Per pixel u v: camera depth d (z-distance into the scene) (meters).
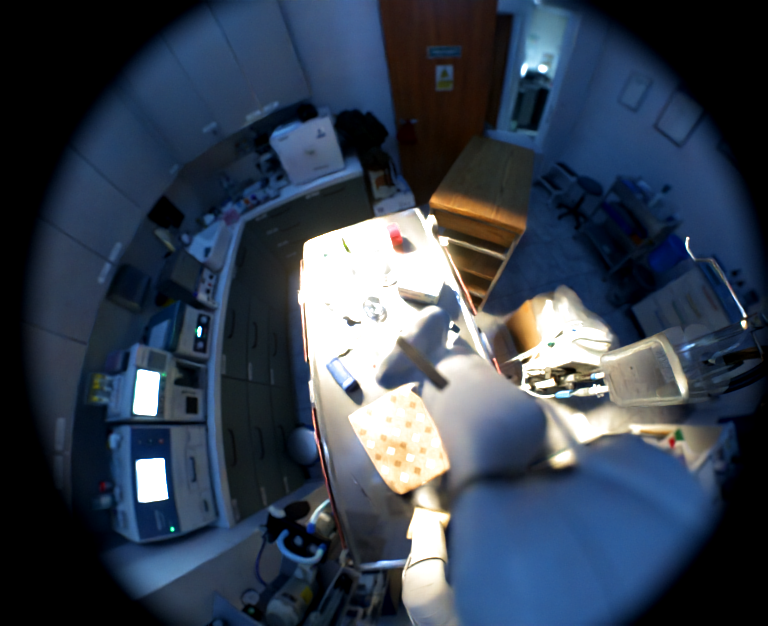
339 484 0.573
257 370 1.256
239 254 1.310
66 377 0.273
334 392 0.691
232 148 1.224
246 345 1.212
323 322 0.797
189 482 0.548
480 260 1.385
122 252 0.562
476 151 1.132
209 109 0.721
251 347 1.259
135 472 0.381
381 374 0.182
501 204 0.905
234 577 0.379
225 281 1.103
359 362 0.720
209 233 1.205
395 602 0.624
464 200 0.939
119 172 0.476
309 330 0.781
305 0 0.458
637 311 1.352
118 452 0.389
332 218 1.686
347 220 1.753
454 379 0.145
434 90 1.163
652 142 0.816
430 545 0.352
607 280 1.594
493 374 0.136
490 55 0.898
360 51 0.865
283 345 1.680
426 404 0.169
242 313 1.243
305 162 1.219
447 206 0.938
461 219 1.011
